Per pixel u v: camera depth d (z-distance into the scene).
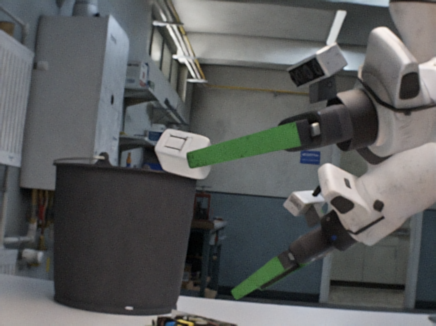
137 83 3.976
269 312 1.368
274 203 7.824
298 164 7.842
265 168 7.862
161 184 1.187
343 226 0.891
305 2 4.513
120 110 2.912
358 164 10.479
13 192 2.481
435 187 0.832
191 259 7.457
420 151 0.836
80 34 2.563
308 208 0.929
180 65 7.372
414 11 0.932
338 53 0.609
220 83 7.972
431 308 7.613
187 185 1.240
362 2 4.397
